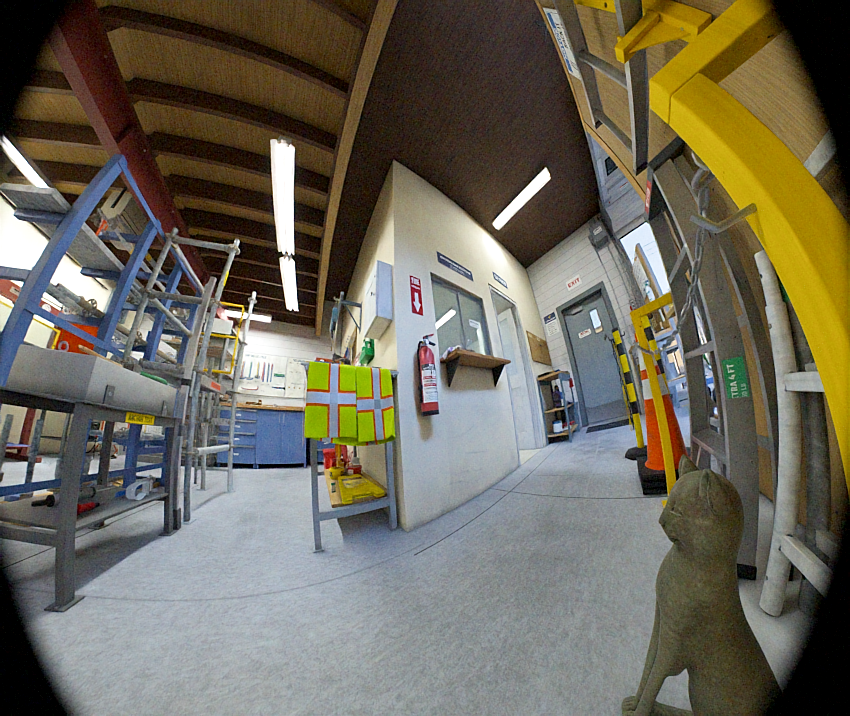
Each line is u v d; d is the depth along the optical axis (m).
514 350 2.848
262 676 0.179
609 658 0.149
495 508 1.091
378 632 0.371
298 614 0.382
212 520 0.729
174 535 0.457
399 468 1.129
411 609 0.456
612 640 0.175
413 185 2.072
